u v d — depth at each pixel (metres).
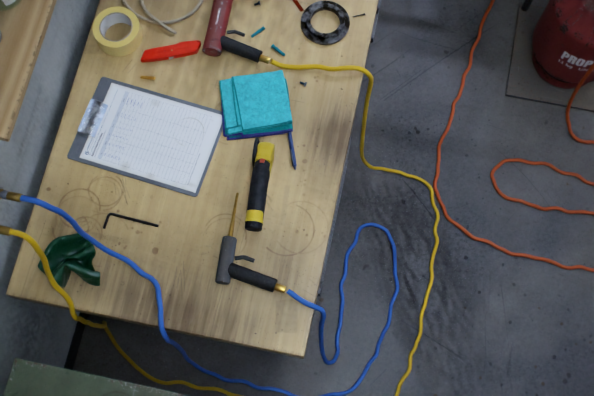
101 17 2.089
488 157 2.918
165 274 1.942
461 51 3.042
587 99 2.966
